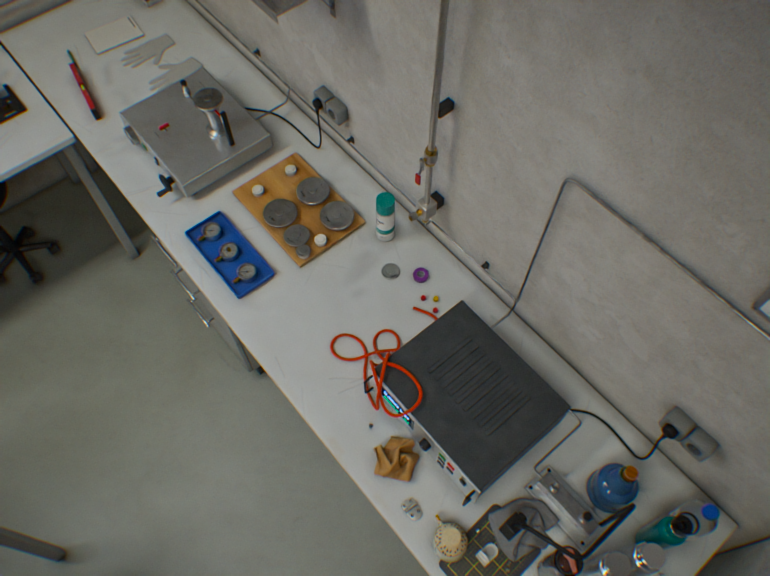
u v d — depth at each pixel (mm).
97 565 2620
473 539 1815
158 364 3045
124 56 2761
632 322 1686
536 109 1503
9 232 3408
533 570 1779
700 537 1820
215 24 2828
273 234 2299
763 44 1004
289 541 2664
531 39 1387
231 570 2611
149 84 2681
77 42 2804
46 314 3173
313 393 2027
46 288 3244
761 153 1114
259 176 2426
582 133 1429
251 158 2439
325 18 2035
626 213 1466
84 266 3306
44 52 2773
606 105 1327
